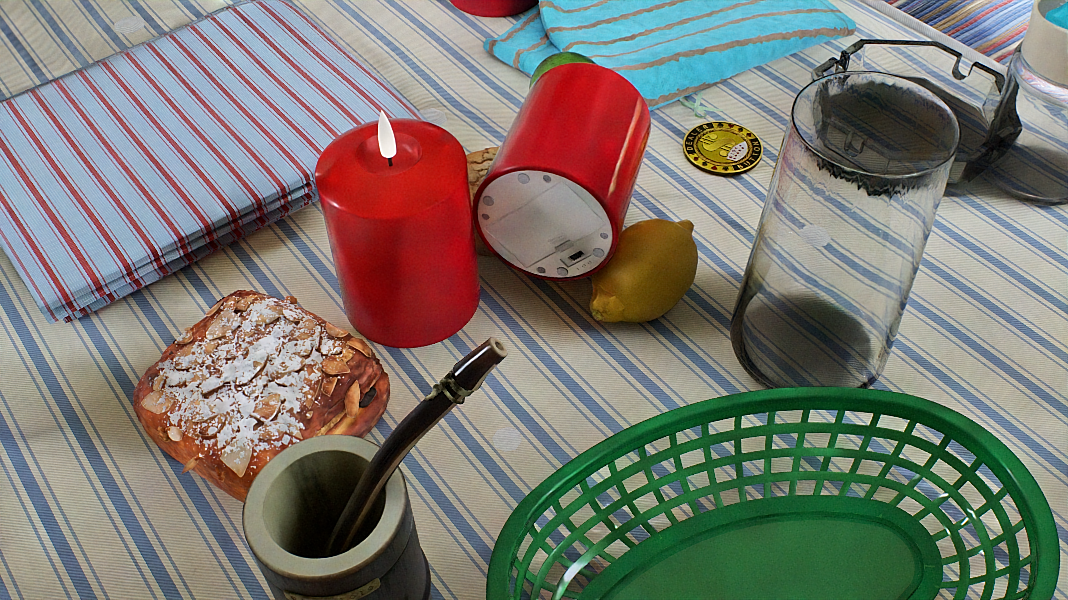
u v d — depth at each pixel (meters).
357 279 0.488
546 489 0.412
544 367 0.514
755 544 0.441
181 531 0.455
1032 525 0.400
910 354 0.513
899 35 0.705
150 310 0.546
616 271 0.502
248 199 0.563
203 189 0.567
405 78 0.684
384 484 0.349
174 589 0.438
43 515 0.462
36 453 0.484
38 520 0.460
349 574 0.335
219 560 0.445
